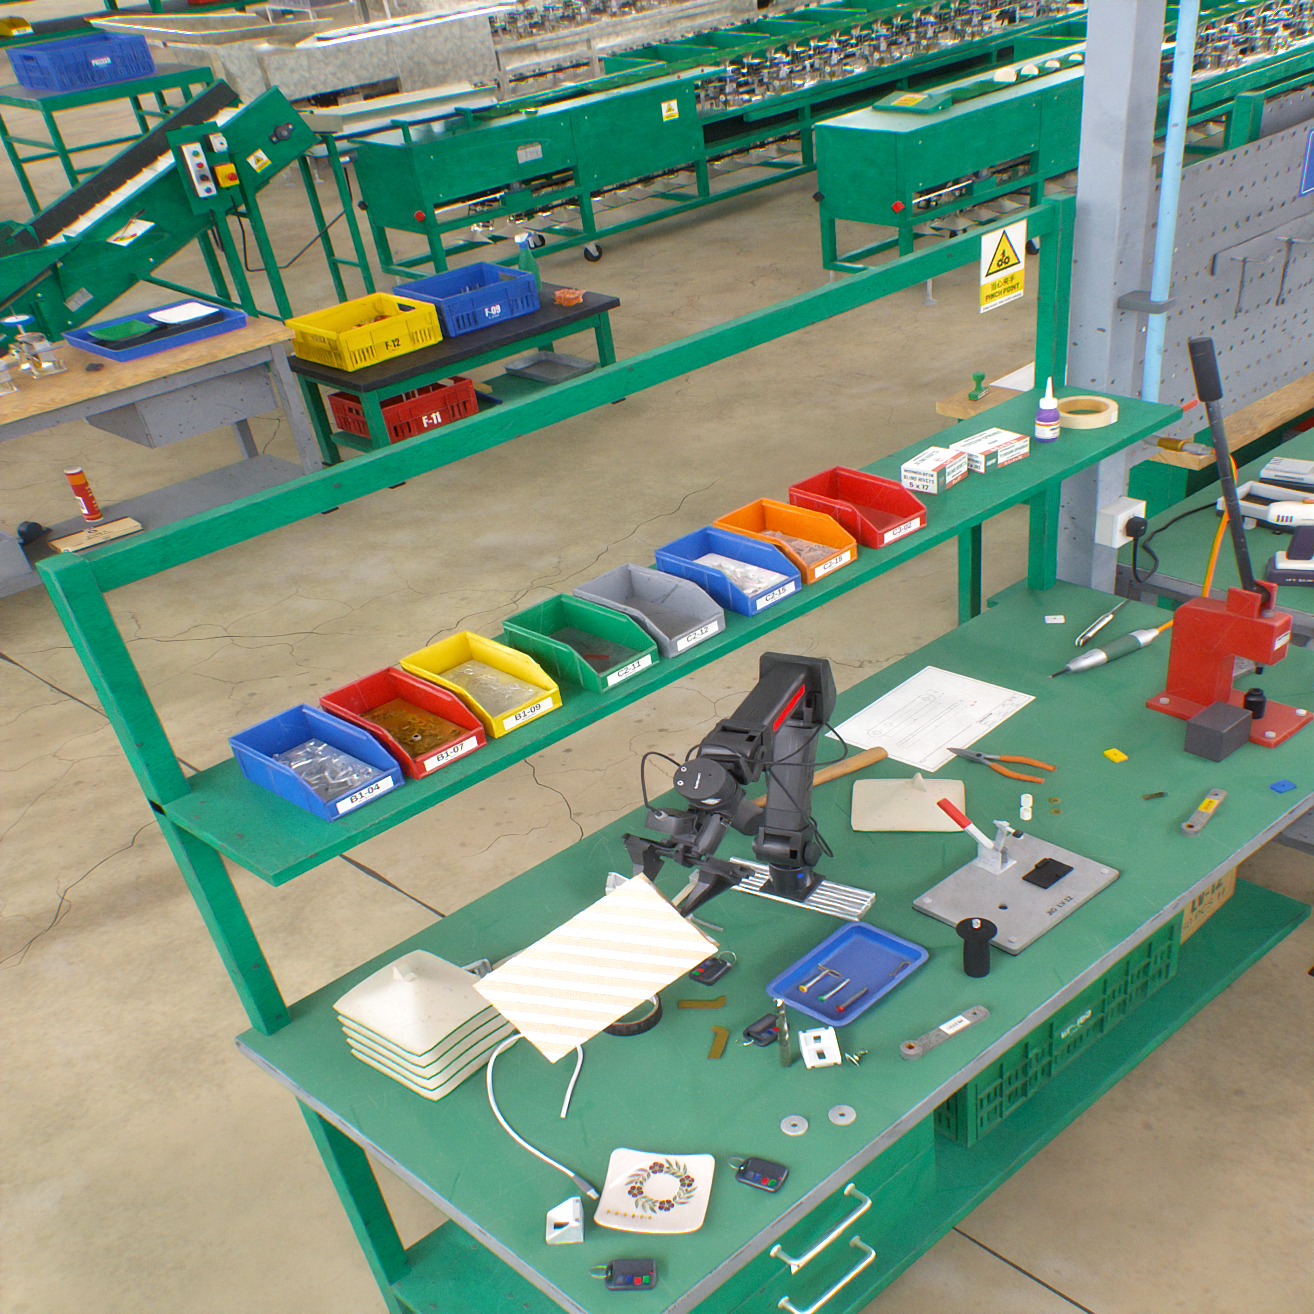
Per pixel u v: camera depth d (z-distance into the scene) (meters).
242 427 5.675
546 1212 1.879
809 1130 1.951
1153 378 2.785
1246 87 8.027
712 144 8.341
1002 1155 2.654
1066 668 2.800
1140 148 2.580
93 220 6.509
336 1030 2.178
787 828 2.225
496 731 1.954
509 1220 1.874
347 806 1.838
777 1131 1.953
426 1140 1.992
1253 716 2.612
